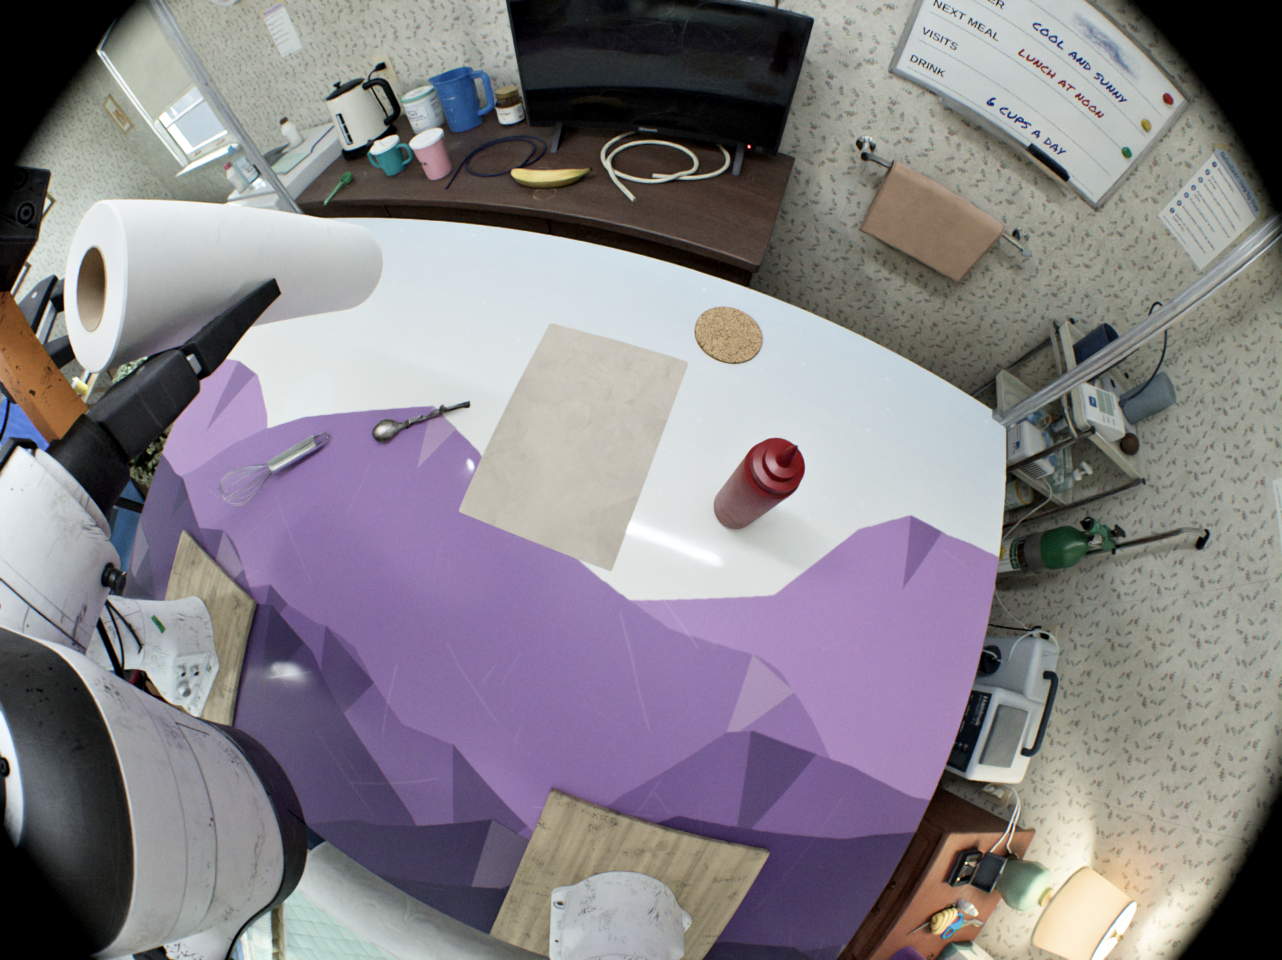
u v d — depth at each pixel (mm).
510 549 494
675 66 496
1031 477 858
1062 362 781
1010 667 737
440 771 426
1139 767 325
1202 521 345
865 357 562
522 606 478
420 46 570
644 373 547
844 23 359
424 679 455
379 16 445
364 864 380
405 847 394
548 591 483
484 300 580
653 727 446
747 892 387
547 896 376
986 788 753
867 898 371
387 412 537
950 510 507
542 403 537
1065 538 684
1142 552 539
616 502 507
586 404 537
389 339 567
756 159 698
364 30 481
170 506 502
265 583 476
